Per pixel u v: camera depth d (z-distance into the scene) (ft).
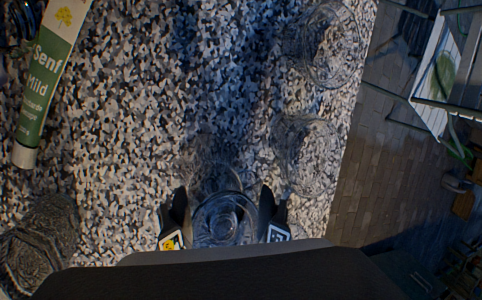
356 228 5.889
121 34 0.561
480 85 2.357
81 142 0.566
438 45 3.304
